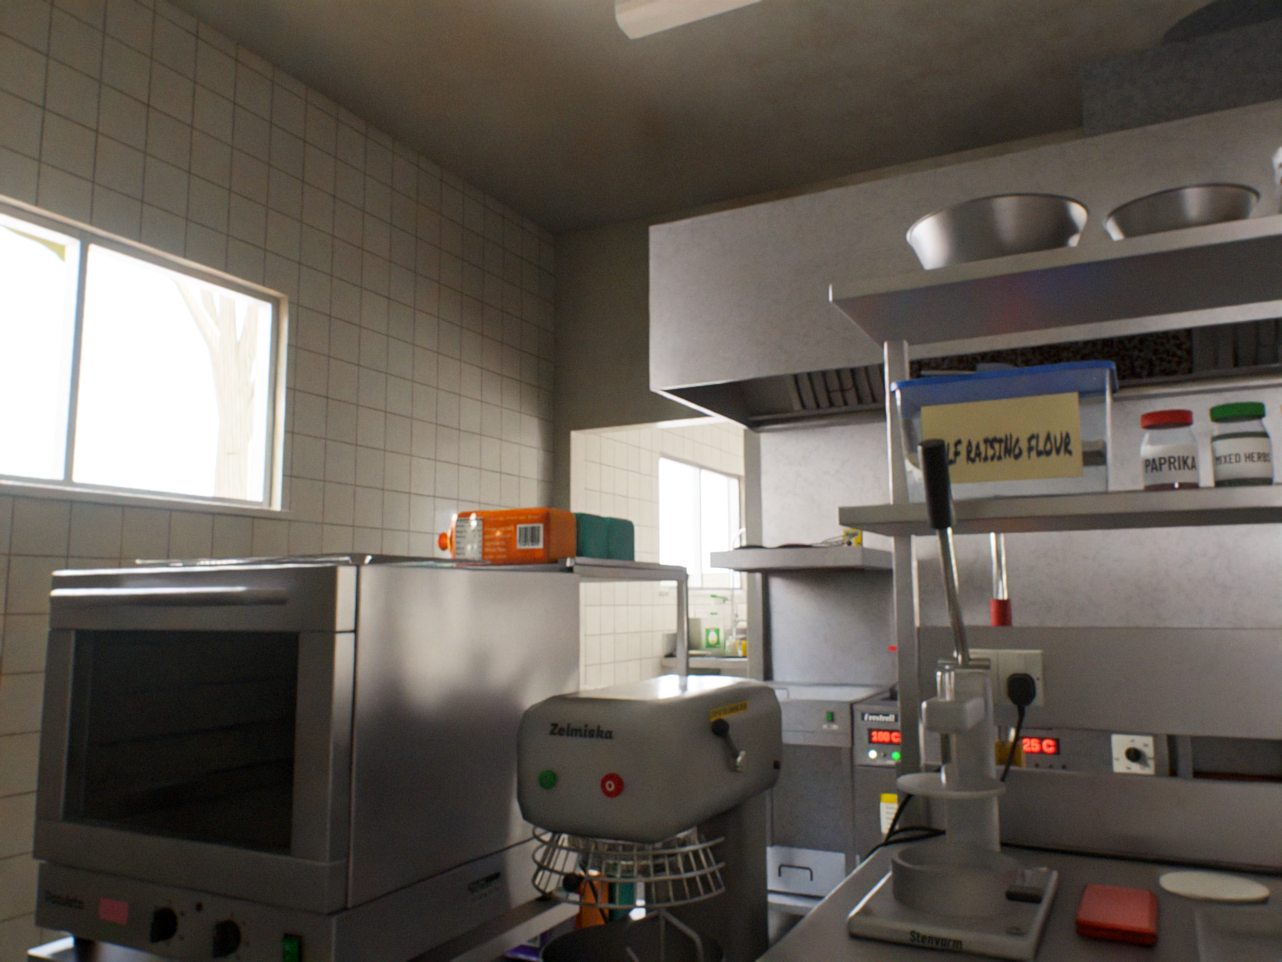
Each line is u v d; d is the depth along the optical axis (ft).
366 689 4.098
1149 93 10.860
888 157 13.572
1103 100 11.074
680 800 3.774
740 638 22.491
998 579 5.040
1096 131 11.071
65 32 8.957
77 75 9.034
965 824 3.754
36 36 8.713
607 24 10.402
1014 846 4.373
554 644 5.402
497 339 14.731
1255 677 4.112
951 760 3.468
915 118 12.476
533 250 15.781
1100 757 9.396
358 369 12.057
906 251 10.079
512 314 15.130
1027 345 9.432
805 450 13.945
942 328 4.709
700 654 18.832
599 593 16.970
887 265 10.155
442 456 13.398
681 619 7.444
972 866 3.587
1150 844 4.254
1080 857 4.224
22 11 8.615
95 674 4.900
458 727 4.619
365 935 4.005
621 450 18.020
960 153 13.406
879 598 13.018
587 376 15.779
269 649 5.872
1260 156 8.702
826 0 10.009
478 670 4.782
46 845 4.658
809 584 13.479
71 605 4.487
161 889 4.324
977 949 3.055
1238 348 11.038
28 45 8.643
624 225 15.774
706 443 21.565
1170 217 3.852
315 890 3.870
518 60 11.083
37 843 4.690
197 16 10.215
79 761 4.792
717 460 22.062
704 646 19.587
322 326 11.566
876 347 10.112
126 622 4.571
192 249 10.026
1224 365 11.201
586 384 15.771
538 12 10.182
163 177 9.776
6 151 8.414
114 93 9.356
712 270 11.082
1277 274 3.951
